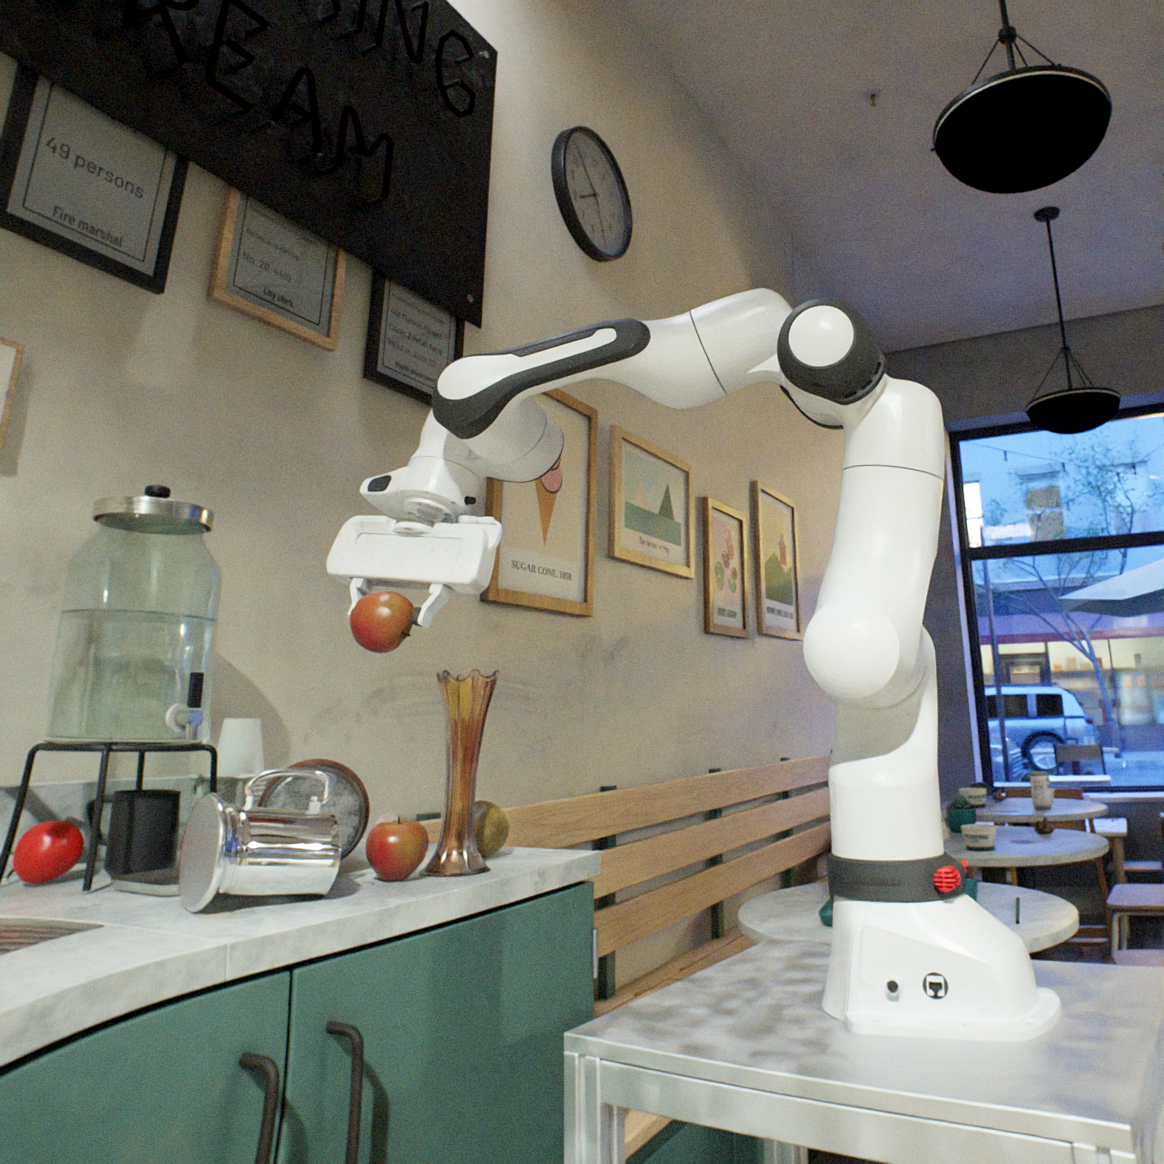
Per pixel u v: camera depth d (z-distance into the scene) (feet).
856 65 10.817
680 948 8.239
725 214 11.881
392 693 5.409
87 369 3.923
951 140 6.742
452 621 5.977
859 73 10.956
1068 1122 1.914
